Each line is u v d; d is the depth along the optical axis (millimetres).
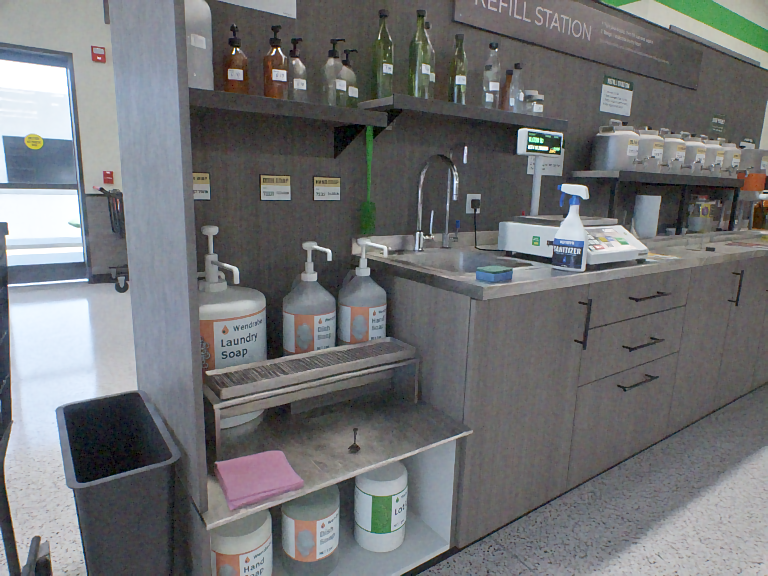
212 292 1357
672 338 2055
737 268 2321
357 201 1799
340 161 1730
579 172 2417
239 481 1092
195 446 975
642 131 2441
